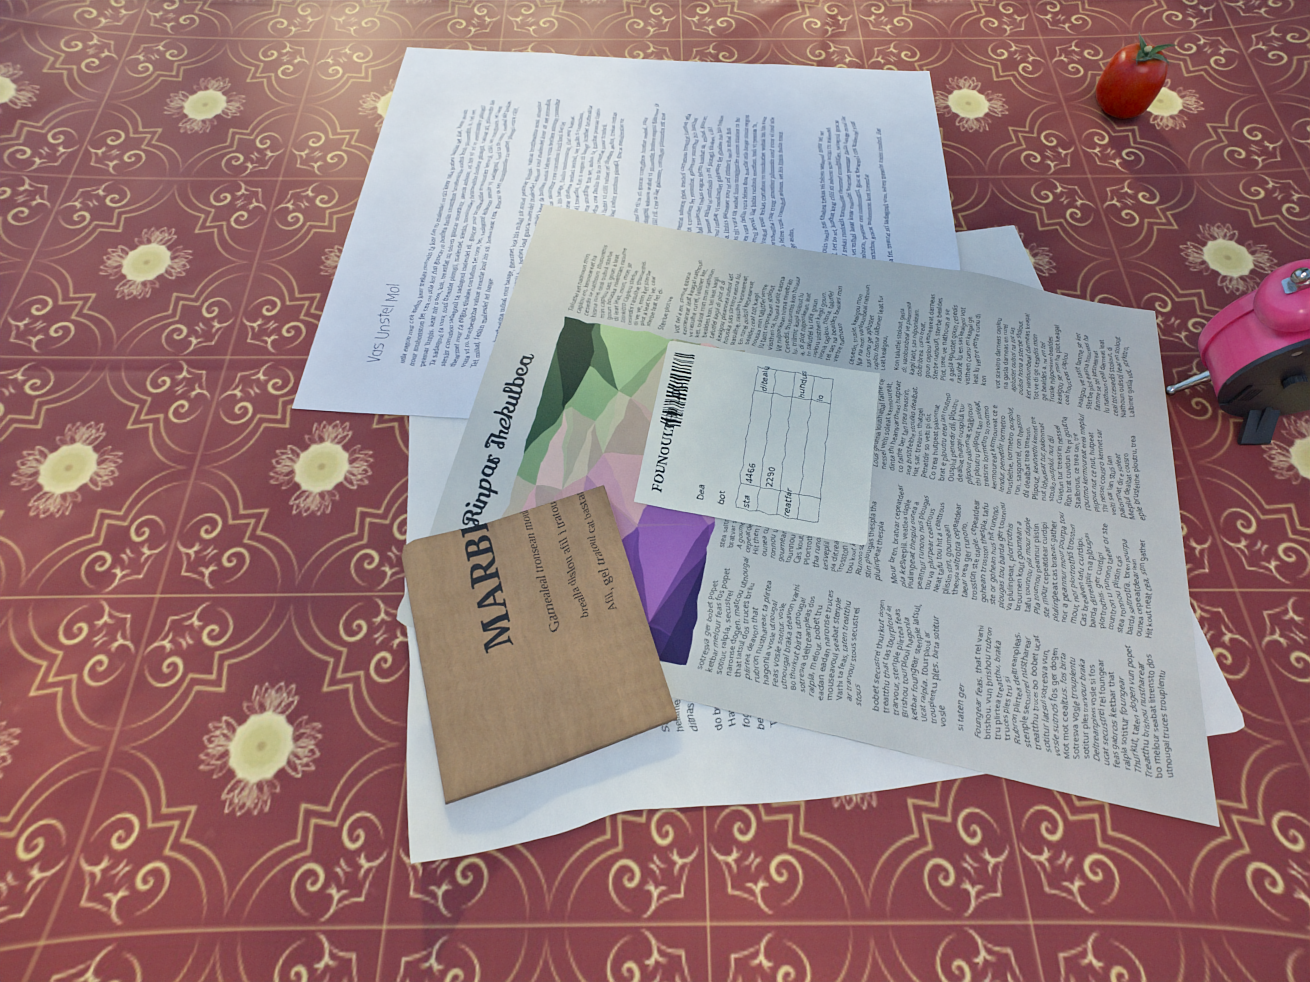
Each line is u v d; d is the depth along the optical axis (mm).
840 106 436
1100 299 376
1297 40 456
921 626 302
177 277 381
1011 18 472
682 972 252
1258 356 303
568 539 313
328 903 261
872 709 287
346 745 283
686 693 290
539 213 399
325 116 432
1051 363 357
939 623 302
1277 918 261
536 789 276
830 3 479
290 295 376
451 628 294
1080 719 287
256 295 376
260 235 393
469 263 383
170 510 325
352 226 395
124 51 455
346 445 339
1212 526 323
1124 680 293
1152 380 352
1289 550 318
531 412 344
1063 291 378
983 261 386
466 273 380
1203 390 353
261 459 336
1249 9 470
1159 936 257
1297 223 397
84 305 373
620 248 387
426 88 442
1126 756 281
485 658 290
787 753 281
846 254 386
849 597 307
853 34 465
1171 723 285
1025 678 293
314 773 279
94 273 382
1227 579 312
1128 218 399
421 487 329
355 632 302
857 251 387
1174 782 276
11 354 360
